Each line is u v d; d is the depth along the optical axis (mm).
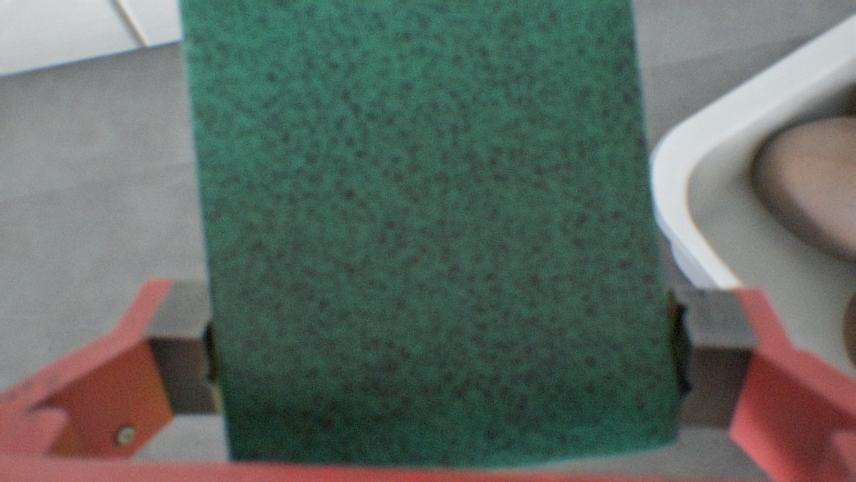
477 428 109
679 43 369
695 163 288
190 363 114
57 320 322
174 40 375
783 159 296
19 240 337
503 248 109
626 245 110
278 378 109
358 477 77
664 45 369
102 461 81
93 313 323
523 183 110
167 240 335
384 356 109
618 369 110
